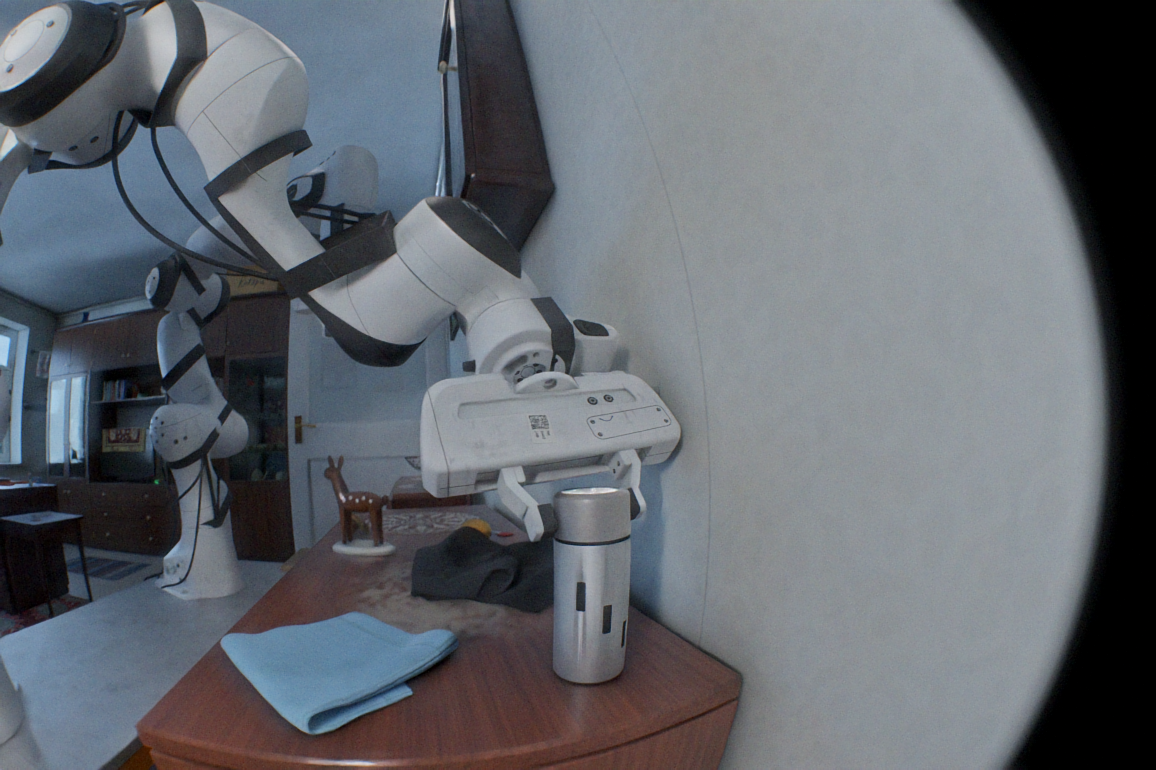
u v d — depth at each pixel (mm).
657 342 325
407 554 581
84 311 3057
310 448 2071
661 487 327
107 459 2769
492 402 290
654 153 280
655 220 302
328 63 1235
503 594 368
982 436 60
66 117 128
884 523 114
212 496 671
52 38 65
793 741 133
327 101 1479
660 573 321
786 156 148
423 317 339
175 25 130
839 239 130
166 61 152
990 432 56
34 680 217
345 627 307
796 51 104
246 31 169
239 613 592
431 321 349
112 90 148
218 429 717
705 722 172
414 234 302
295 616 336
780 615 177
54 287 2425
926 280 83
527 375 341
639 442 271
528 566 484
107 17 92
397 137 1829
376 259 313
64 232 1765
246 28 169
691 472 285
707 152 216
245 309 2906
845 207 120
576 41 358
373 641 284
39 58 67
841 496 144
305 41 1079
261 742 151
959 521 69
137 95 168
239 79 182
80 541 1453
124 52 128
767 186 171
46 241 1748
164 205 1962
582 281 471
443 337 2177
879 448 121
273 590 403
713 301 246
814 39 86
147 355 2760
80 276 2437
